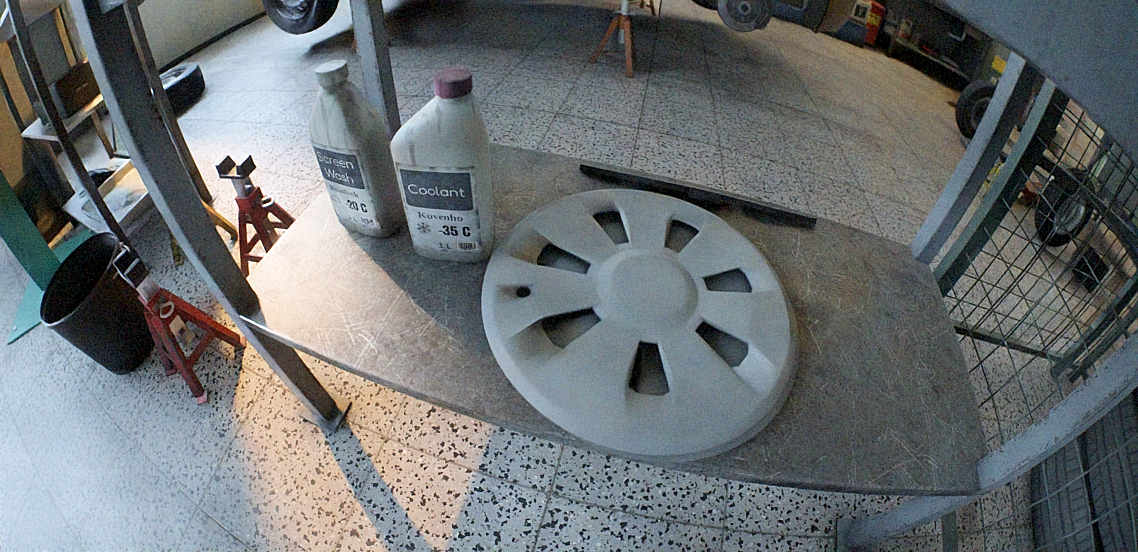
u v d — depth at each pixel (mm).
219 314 811
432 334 440
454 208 447
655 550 548
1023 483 480
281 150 1302
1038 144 375
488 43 2027
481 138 408
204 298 839
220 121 1521
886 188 1291
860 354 425
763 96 1747
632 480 630
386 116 675
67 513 391
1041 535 345
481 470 637
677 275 471
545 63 1821
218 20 2681
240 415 653
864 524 487
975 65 2815
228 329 730
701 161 1287
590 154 1277
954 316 858
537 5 2691
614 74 1760
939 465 311
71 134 1639
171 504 500
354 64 1871
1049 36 61
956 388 377
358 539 537
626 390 376
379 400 711
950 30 2975
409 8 2710
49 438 483
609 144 1325
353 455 634
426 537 553
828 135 1539
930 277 521
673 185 612
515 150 690
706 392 373
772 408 377
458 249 492
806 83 1993
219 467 575
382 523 560
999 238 1152
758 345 409
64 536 353
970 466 300
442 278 494
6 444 406
